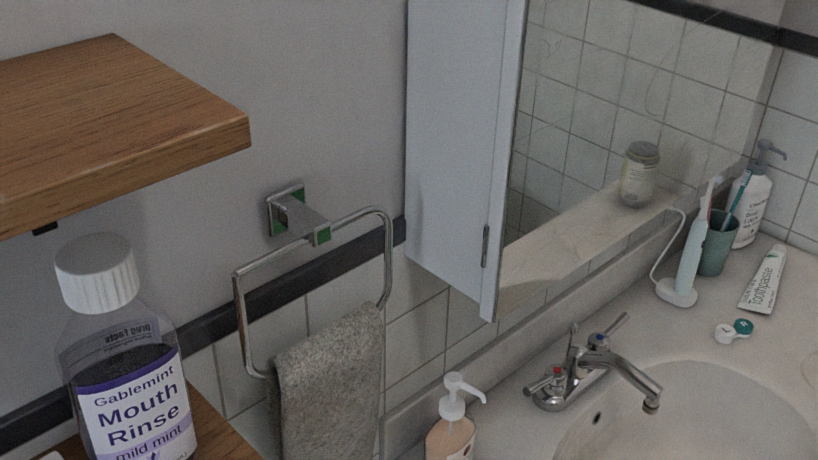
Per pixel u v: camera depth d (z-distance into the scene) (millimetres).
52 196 392
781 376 1209
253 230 734
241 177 696
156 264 673
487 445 1089
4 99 462
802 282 1398
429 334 1012
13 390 630
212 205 688
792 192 1464
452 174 780
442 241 834
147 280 674
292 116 707
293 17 661
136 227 643
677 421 1284
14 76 488
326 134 745
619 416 1239
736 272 1418
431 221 835
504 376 1186
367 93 759
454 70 722
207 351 749
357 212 733
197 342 729
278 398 797
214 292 734
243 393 811
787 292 1375
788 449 1176
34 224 392
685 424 1283
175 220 667
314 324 842
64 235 602
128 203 628
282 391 746
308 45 685
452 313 1029
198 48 612
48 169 399
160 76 492
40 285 606
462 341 1079
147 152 418
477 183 758
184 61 608
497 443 1092
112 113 450
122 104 460
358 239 835
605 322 1301
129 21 564
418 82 765
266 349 806
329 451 839
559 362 1223
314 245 700
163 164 428
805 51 1347
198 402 712
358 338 793
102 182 408
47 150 415
